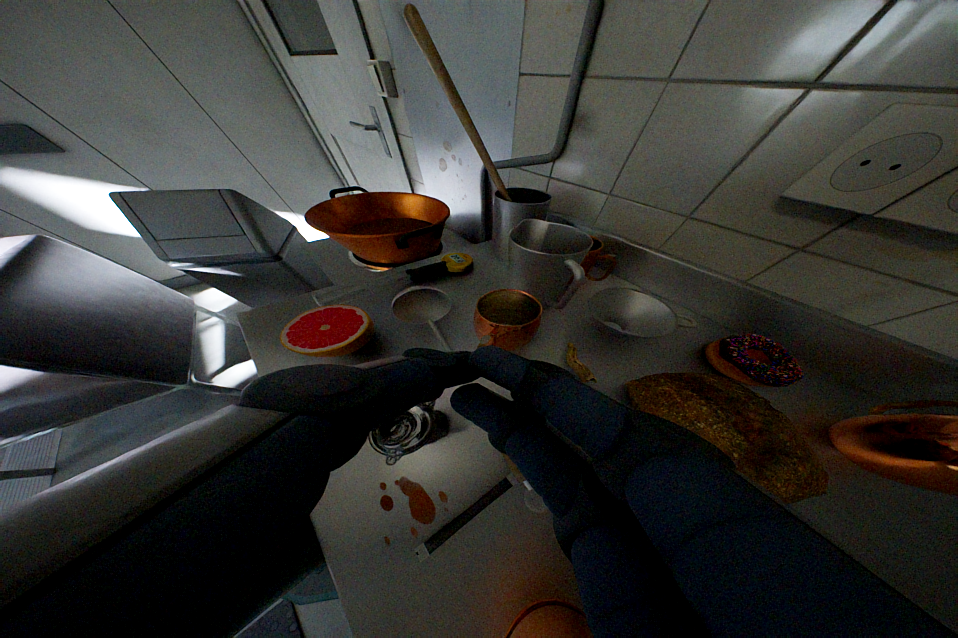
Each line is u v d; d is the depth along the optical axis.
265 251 0.804
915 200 0.196
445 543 0.187
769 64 0.218
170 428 0.922
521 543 0.189
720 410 0.197
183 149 1.096
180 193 0.698
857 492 0.227
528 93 0.382
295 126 1.241
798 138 0.232
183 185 1.180
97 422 0.924
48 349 0.540
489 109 0.448
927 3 0.162
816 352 0.321
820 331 0.303
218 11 0.895
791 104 0.223
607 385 0.296
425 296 0.327
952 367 0.246
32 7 0.730
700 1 0.222
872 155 0.196
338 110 0.912
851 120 0.208
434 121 0.575
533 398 0.050
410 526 0.193
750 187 0.277
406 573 0.174
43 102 0.845
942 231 0.197
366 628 0.156
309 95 1.014
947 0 0.158
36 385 0.601
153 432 0.909
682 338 0.361
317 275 1.073
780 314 0.322
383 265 0.649
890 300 0.258
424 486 0.212
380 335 0.334
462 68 0.433
